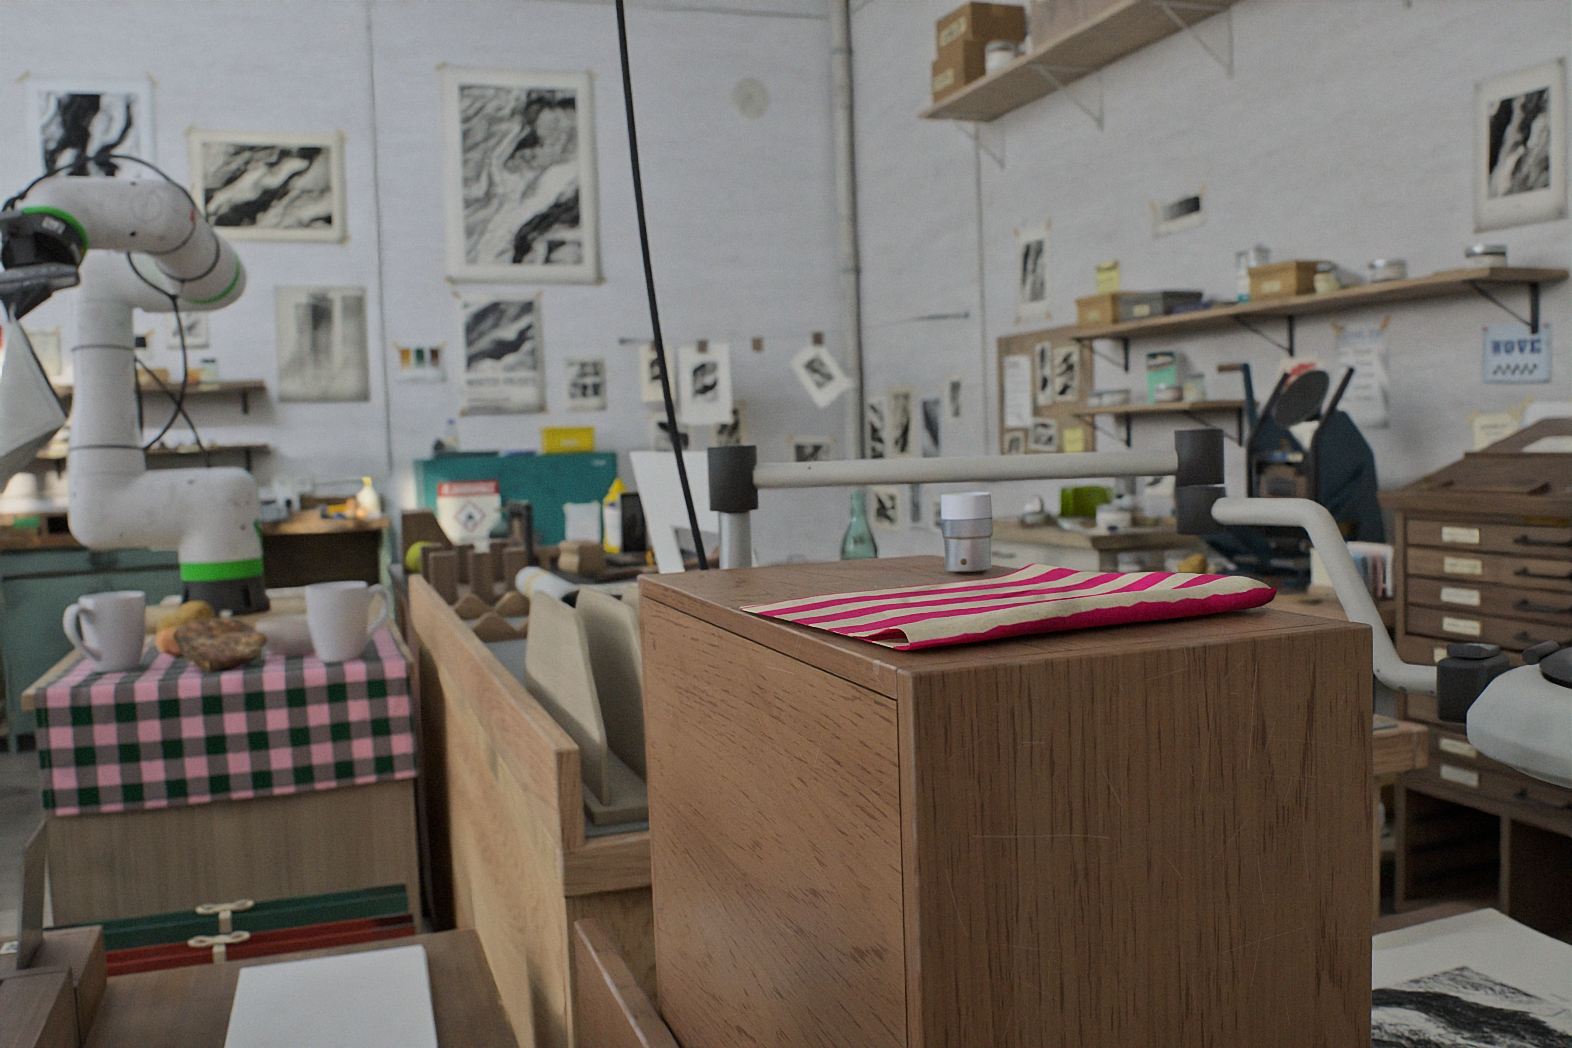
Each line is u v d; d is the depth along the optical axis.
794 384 7.213
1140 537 4.089
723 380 6.656
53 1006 0.877
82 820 1.723
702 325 7.032
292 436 6.390
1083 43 4.632
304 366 6.391
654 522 1.366
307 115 6.344
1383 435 3.755
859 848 0.471
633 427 6.936
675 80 6.924
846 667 0.473
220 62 6.204
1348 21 3.775
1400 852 2.966
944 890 0.430
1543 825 2.599
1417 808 2.963
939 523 6.474
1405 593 2.922
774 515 7.209
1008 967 0.440
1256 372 4.253
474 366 6.654
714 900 0.655
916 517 6.718
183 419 6.226
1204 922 0.465
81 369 2.287
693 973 0.702
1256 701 0.467
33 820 4.485
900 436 6.842
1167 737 0.456
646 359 6.839
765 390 7.161
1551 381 3.218
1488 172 3.350
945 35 5.482
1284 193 4.078
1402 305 3.659
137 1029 1.001
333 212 6.401
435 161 6.550
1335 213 3.879
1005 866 0.437
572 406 6.824
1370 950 0.490
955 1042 0.434
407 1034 0.957
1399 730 1.224
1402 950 1.038
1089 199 5.097
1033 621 0.474
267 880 1.803
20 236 1.777
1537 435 2.970
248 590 2.339
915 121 6.479
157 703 1.731
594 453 6.353
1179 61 4.523
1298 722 0.474
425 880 3.314
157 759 1.734
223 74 6.211
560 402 6.806
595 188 6.812
